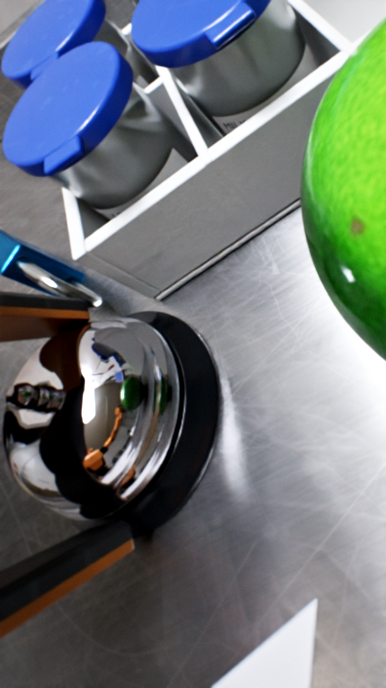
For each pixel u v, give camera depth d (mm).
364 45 76
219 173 150
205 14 123
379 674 107
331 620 116
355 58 76
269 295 169
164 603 137
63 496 133
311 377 147
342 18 190
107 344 147
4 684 150
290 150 155
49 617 153
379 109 63
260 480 140
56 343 151
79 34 164
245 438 149
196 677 124
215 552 137
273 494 136
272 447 143
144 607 139
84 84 138
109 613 144
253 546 133
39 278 181
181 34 124
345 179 67
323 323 154
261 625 123
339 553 122
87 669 139
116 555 130
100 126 130
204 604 132
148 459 138
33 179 295
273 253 177
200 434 150
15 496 183
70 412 133
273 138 148
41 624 153
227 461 148
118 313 203
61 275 213
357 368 142
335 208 70
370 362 140
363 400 136
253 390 155
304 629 117
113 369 140
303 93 139
